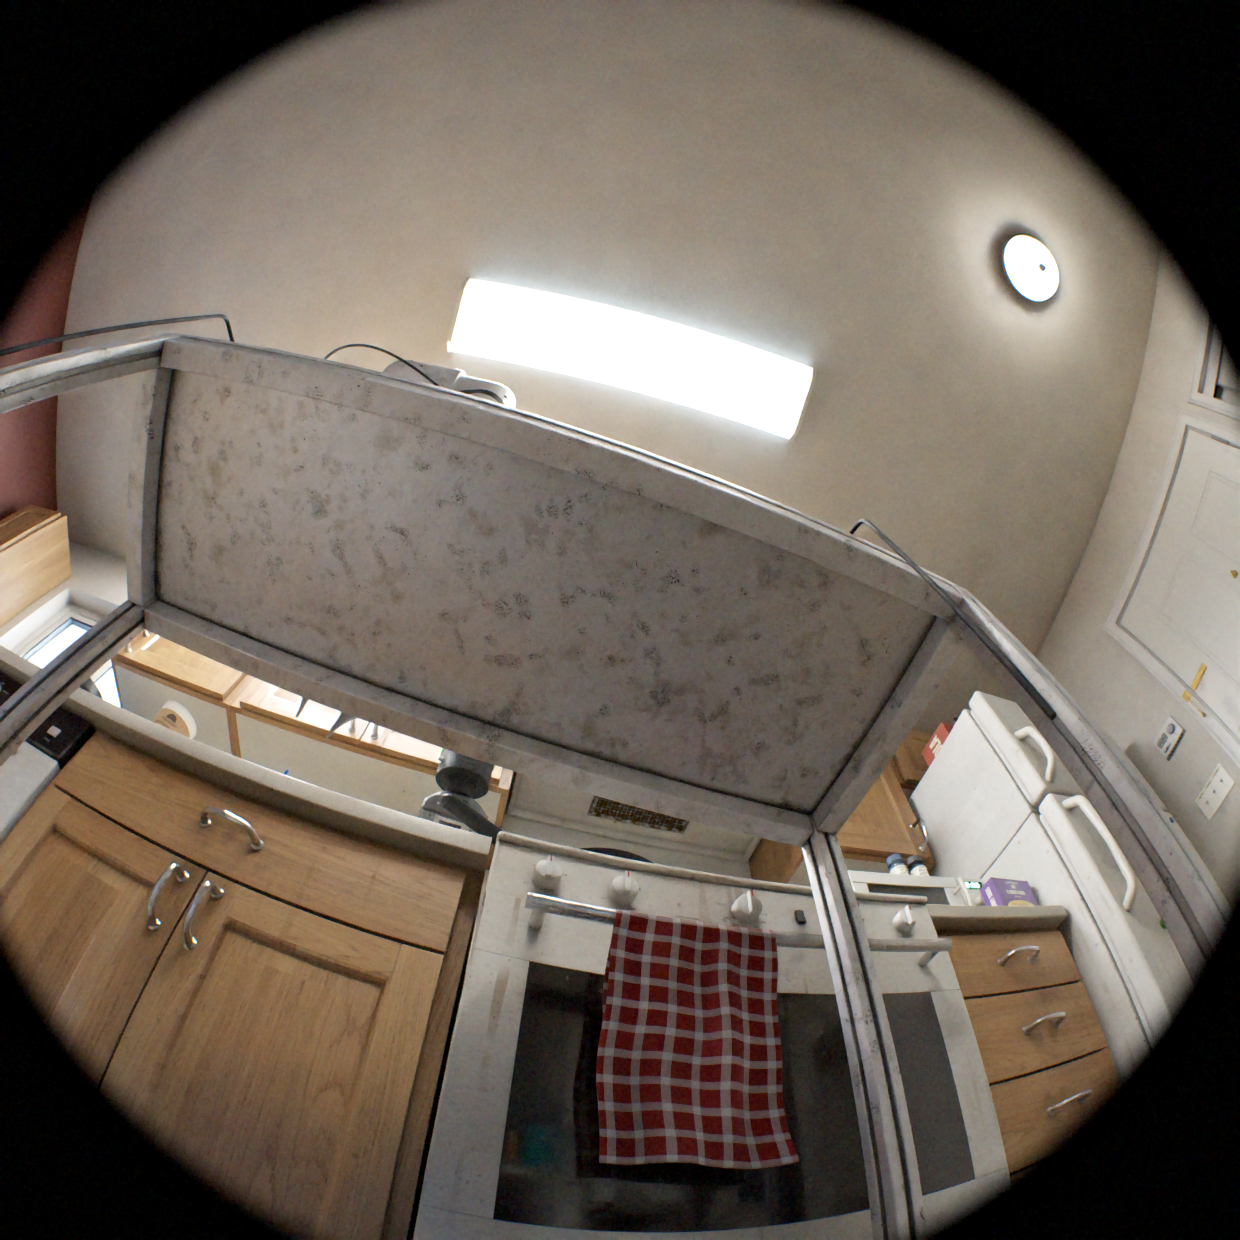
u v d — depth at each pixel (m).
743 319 1.871
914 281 1.736
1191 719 1.369
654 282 1.828
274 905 0.679
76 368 0.404
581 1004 0.822
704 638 0.743
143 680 1.368
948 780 1.631
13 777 0.616
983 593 2.279
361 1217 0.351
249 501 0.679
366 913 0.725
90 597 2.023
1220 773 1.161
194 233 1.657
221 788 0.836
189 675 1.389
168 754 0.821
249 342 1.914
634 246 1.769
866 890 1.214
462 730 0.780
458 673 0.779
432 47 1.340
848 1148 0.725
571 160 1.616
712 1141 0.458
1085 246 1.508
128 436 2.070
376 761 1.428
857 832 1.588
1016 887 1.108
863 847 1.523
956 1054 0.627
